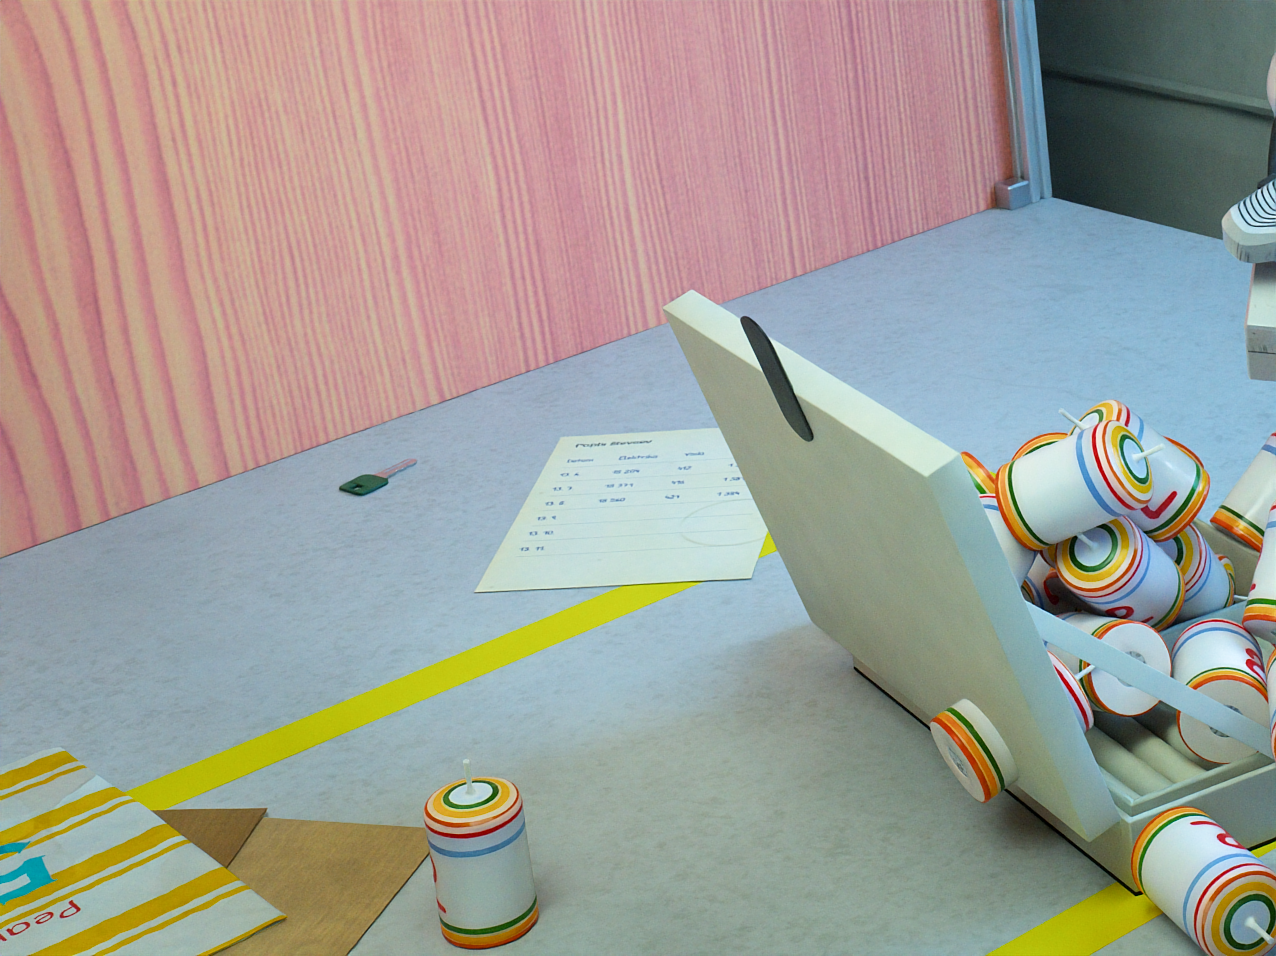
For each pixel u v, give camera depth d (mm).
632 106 1803
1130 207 2398
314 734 1318
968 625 1084
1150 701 1173
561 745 1283
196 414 1633
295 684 1373
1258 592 1183
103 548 1565
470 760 1278
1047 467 1176
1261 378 1340
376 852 1203
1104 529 1192
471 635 1406
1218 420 1581
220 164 1624
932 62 1961
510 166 1750
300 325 1669
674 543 1490
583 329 1799
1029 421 1608
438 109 1712
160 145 1599
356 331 1694
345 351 1691
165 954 1136
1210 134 2299
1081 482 1165
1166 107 2340
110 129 1578
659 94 1816
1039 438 1286
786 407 1147
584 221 1790
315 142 1661
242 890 1179
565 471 1605
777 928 1114
